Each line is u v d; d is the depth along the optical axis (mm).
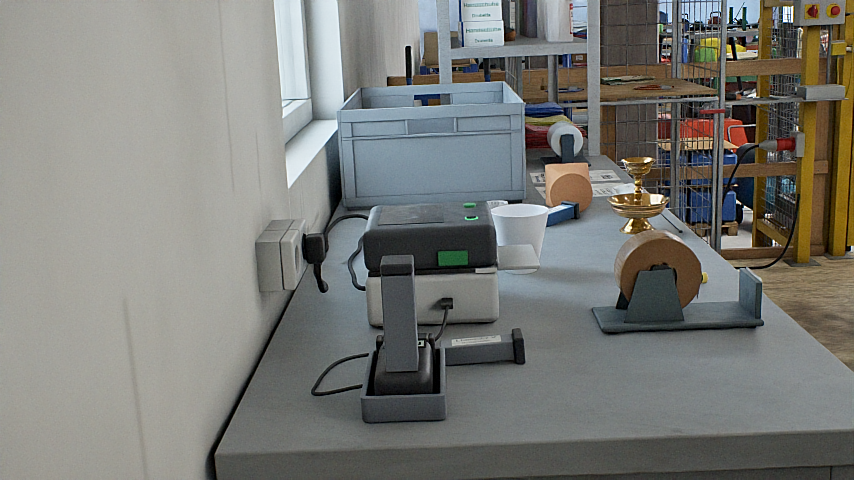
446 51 2689
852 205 4654
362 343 1266
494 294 1301
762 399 1034
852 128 4577
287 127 2112
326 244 1782
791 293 4174
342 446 969
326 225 2042
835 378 1081
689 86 3991
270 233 1320
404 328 1008
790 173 4643
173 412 870
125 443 740
